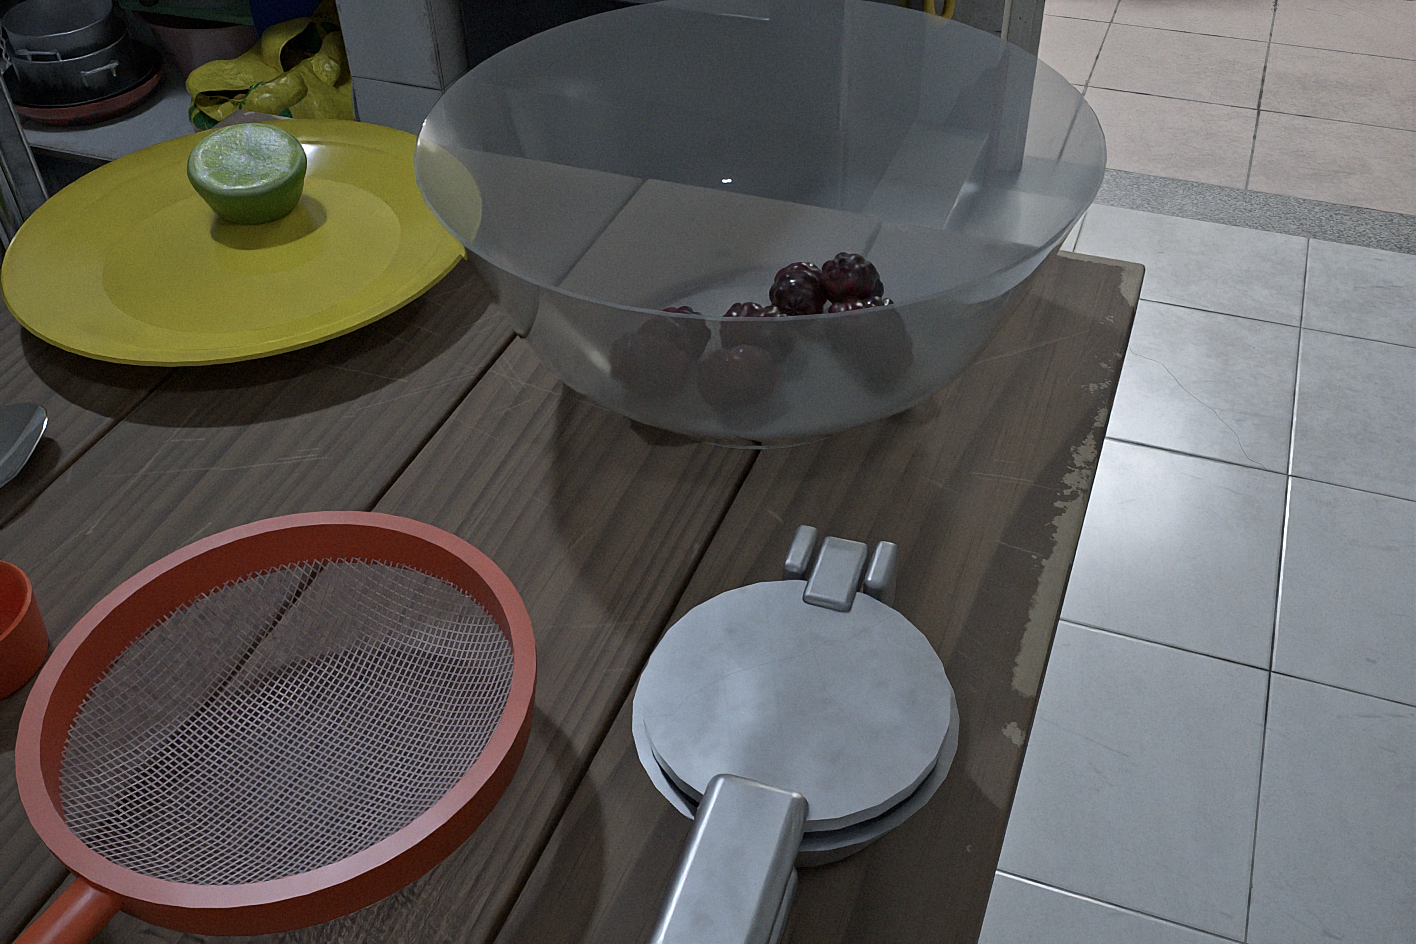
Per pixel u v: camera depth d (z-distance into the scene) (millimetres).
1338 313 1888
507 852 309
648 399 425
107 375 452
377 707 342
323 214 514
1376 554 1529
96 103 2143
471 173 552
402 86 1803
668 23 1650
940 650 353
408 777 321
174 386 447
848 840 275
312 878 265
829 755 283
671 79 1697
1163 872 1227
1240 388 1764
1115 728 1351
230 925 267
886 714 291
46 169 2161
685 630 310
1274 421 1711
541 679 348
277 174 498
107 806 321
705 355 454
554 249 506
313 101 1996
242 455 419
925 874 303
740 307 441
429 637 360
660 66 1691
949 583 371
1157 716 1362
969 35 2030
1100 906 1203
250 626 364
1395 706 1365
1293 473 1636
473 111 1875
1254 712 1363
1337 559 1524
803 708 292
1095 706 1373
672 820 315
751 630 310
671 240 510
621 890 301
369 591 349
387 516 344
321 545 347
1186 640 1437
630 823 315
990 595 367
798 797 272
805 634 309
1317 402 1739
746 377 416
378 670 352
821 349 455
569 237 513
